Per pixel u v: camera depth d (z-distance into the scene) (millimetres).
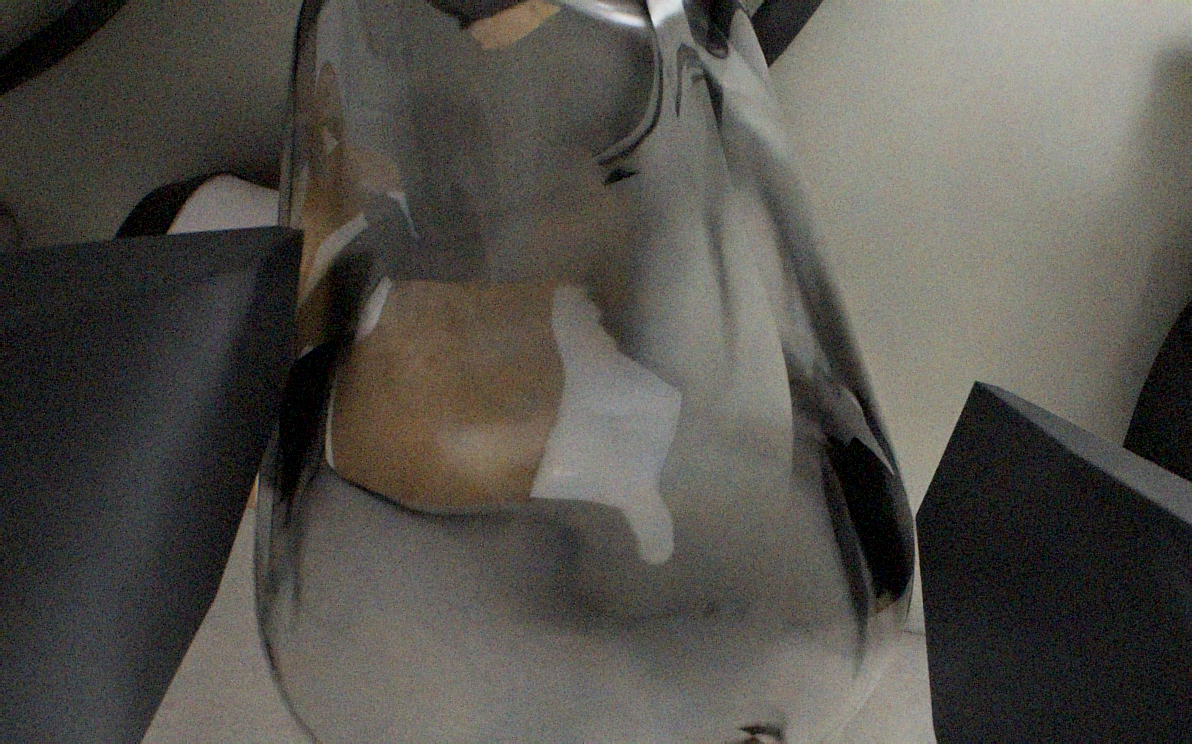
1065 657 60
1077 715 58
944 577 74
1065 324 238
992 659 66
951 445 77
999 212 218
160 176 259
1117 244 217
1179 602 52
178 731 364
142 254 50
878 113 205
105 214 275
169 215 220
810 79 202
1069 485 61
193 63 227
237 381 58
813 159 218
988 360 253
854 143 212
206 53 224
